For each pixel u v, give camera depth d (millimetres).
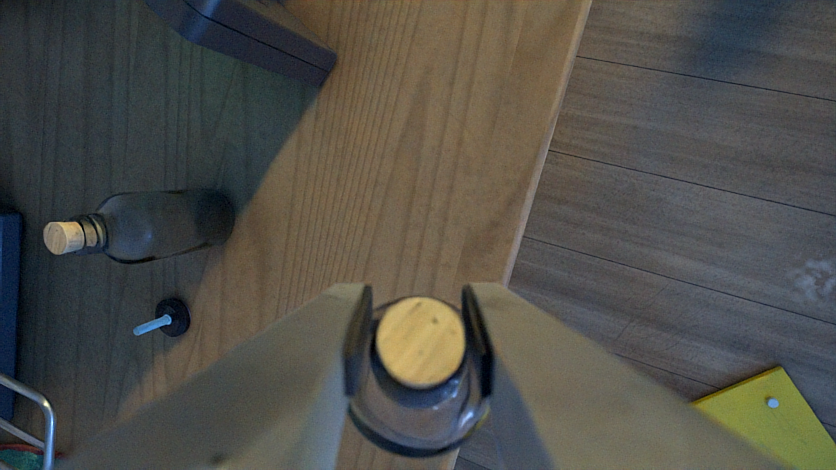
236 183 289
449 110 242
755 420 870
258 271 294
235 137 285
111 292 337
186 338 321
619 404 51
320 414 56
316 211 275
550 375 58
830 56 767
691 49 825
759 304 851
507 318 80
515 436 57
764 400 860
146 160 309
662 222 881
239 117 282
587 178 910
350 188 266
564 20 219
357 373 76
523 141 232
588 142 900
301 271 284
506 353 65
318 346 68
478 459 1072
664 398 52
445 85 240
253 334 303
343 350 74
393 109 251
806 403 840
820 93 778
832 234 801
